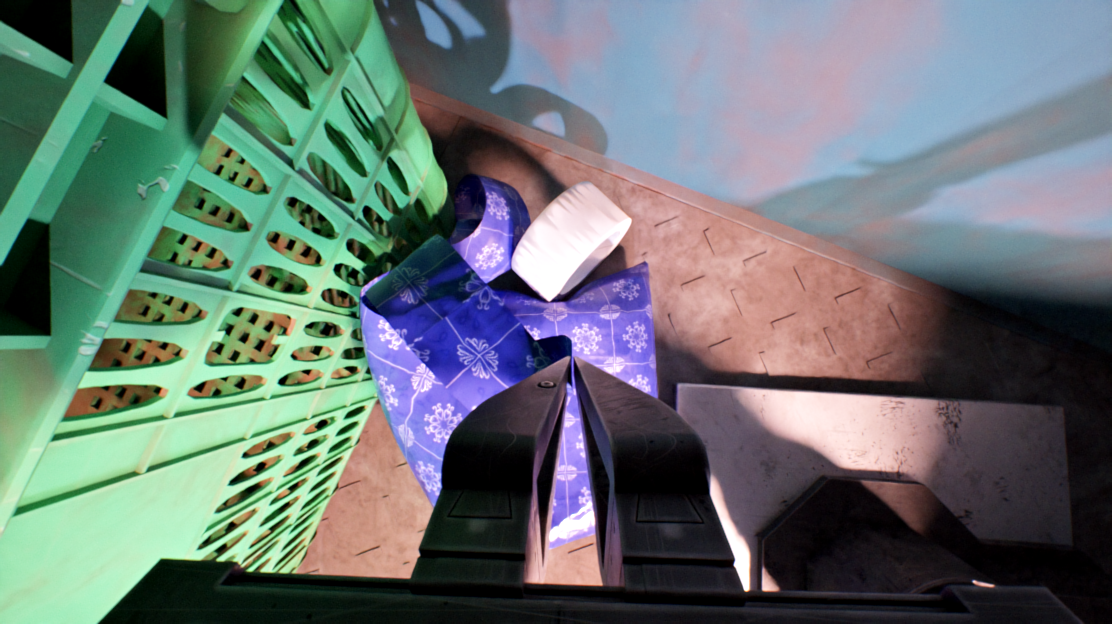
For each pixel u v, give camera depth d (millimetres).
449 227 336
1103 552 310
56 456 105
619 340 293
